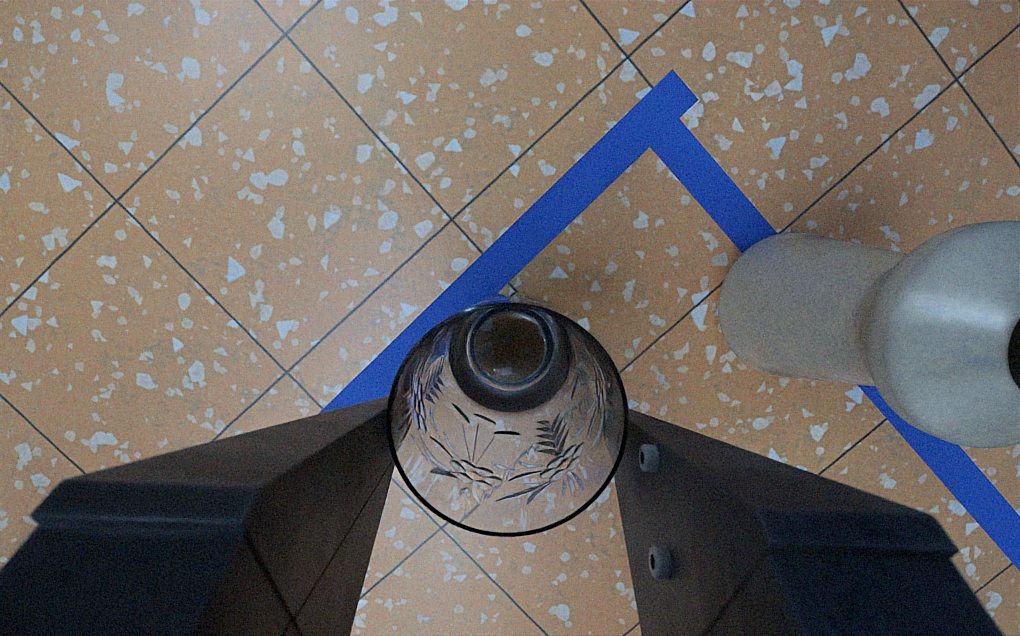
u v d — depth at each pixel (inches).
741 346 9.36
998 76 9.81
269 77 9.50
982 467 10.82
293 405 10.30
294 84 9.53
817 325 7.25
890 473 10.79
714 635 2.99
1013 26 9.70
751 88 9.73
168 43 9.39
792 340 7.85
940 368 5.25
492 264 10.02
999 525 10.99
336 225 9.87
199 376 10.18
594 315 10.21
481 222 9.93
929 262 5.36
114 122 9.54
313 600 3.29
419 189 9.82
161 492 2.40
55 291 9.90
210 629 2.12
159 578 2.16
